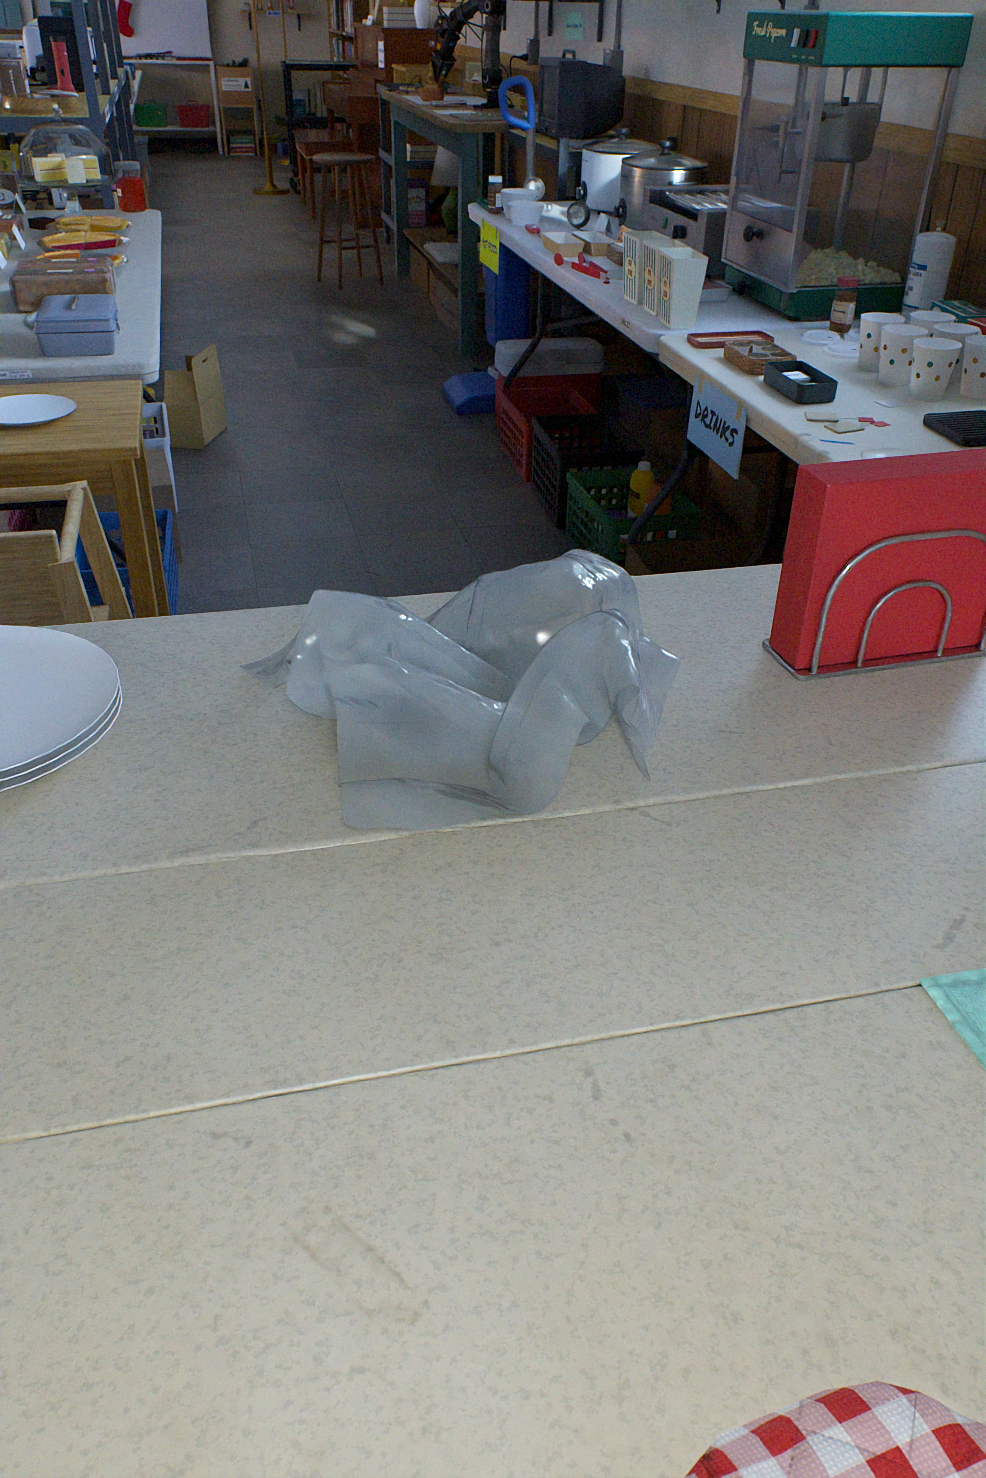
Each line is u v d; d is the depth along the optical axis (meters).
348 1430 0.350
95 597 2.977
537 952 0.526
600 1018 0.492
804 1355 0.372
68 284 2.423
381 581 3.105
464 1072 0.466
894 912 0.554
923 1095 0.461
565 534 3.356
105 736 0.672
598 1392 0.361
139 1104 0.450
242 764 0.650
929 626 0.760
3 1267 0.392
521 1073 0.466
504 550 3.297
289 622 0.799
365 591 3.051
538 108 4.421
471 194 4.750
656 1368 0.367
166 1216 0.409
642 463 3.223
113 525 2.964
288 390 4.593
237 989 0.503
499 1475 0.340
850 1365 0.369
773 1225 0.411
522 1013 0.494
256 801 0.620
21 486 1.819
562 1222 0.410
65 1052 0.471
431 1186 0.421
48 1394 0.357
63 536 1.552
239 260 6.802
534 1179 0.425
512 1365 0.367
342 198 8.958
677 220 2.948
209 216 8.105
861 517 0.698
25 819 0.603
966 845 0.600
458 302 5.021
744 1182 0.425
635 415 4.402
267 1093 0.456
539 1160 0.432
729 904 0.556
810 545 0.707
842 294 2.392
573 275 2.893
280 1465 0.341
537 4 5.382
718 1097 0.458
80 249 2.963
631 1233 0.407
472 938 0.533
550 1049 0.478
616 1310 0.383
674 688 0.732
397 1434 0.349
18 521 3.151
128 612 1.852
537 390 3.974
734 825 0.610
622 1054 0.476
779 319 2.526
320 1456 0.344
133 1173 0.424
